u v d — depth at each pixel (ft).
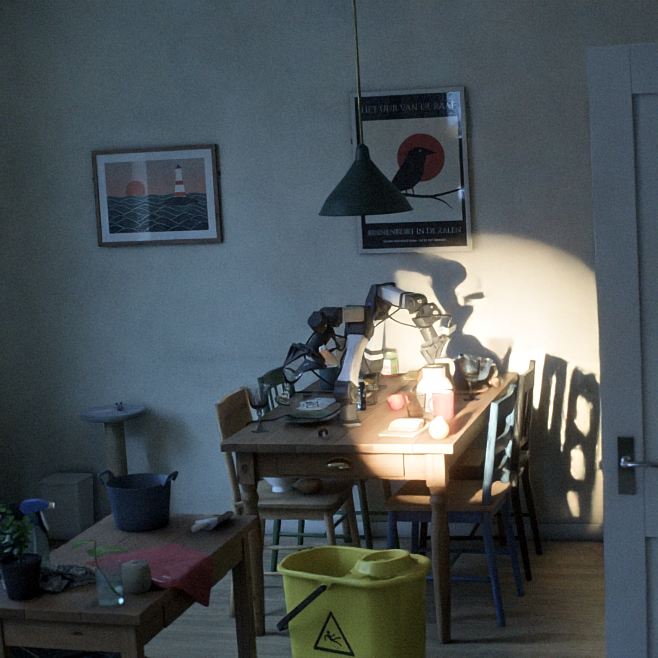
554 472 22.179
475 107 21.707
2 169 23.835
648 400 12.664
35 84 23.473
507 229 21.843
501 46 21.479
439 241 22.105
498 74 21.549
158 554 13.801
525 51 21.399
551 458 22.161
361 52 22.031
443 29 21.663
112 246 23.521
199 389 23.480
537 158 21.578
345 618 16.546
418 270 22.282
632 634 12.954
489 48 21.528
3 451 24.566
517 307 21.971
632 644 12.967
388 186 19.375
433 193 22.024
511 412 18.953
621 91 12.314
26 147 23.669
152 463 23.879
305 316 22.849
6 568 12.614
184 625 19.486
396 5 21.792
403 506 18.850
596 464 21.995
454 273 22.146
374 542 22.732
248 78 22.543
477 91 21.665
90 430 24.085
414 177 22.064
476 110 21.710
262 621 18.906
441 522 18.046
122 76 23.069
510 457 19.591
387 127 22.062
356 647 16.532
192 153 22.917
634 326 12.565
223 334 23.242
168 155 23.024
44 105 23.484
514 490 20.357
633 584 12.887
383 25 21.886
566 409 21.996
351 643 16.561
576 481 22.111
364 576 16.420
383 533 22.982
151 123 23.055
